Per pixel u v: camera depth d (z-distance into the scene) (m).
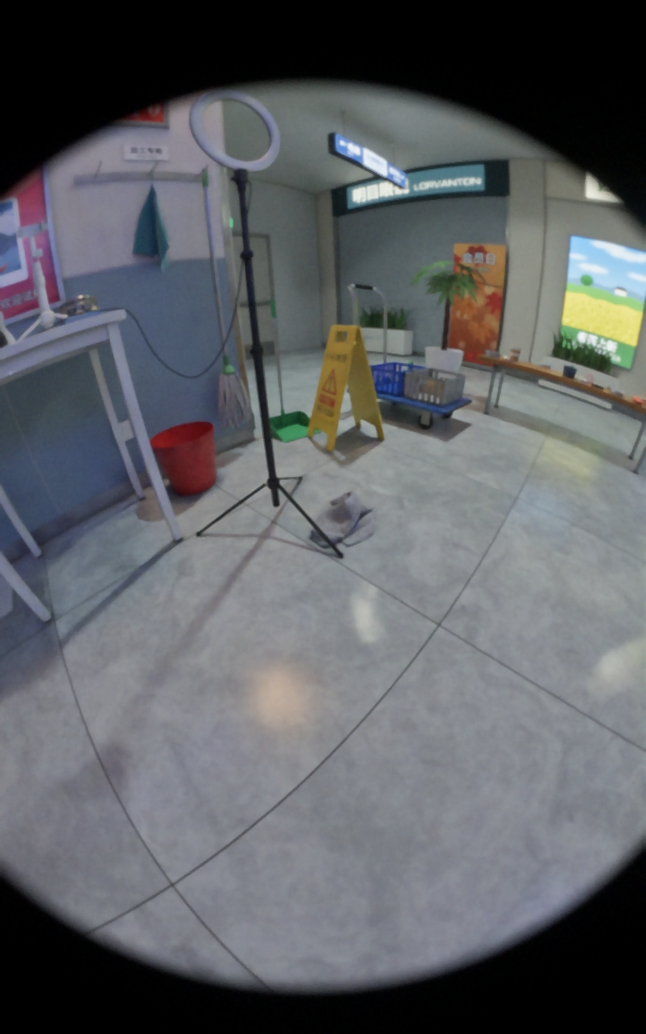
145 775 0.444
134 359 1.016
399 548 0.920
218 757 0.486
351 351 1.215
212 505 1.164
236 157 2.250
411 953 0.183
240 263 3.826
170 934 0.207
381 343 4.701
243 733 0.526
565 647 0.590
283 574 0.863
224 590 0.825
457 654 0.630
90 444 1.046
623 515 0.985
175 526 0.966
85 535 1.067
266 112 0.294
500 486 1.183
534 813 0.332
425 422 1.663
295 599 0.791
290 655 0.665
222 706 0.571
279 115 1.419
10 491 0.857
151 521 1.108
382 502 1.117
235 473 1.361
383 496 1.148
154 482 0.843
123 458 1.101
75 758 0.445
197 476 1.182
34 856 0.252
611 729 0.402
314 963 0.185
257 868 0.325
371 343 4.835
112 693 0.578
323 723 0.539
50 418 0.876
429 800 0.400
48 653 0.646
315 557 0.910
